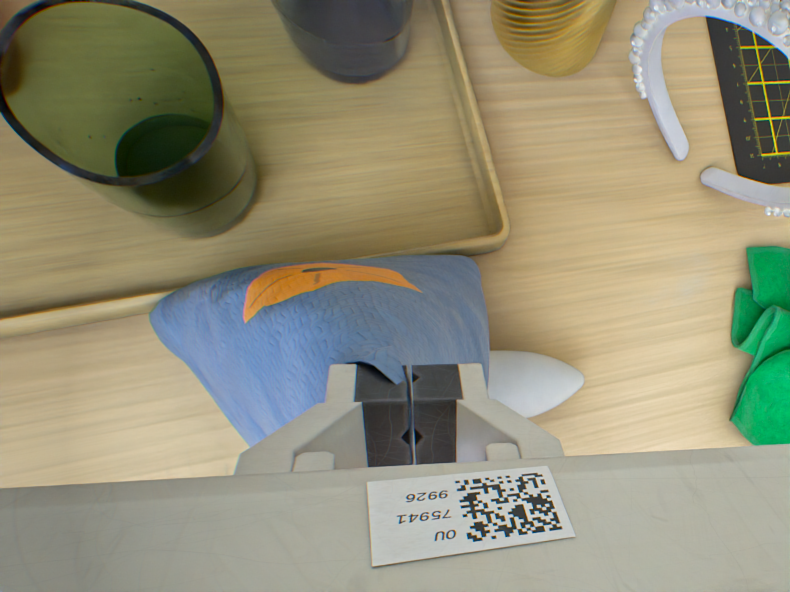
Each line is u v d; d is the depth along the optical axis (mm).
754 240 464
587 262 422
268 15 359
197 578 75
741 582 89
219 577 75
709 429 449
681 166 446
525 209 409
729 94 457
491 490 95
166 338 320
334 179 368
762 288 446
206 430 349
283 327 195
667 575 88
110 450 335
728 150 459
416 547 84
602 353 424
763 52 467
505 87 407
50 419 327
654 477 105
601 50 429
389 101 379
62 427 328
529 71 412
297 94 363
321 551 81
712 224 453
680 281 444
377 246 375
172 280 341
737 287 458
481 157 382
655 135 440
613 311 427
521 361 368
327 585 77
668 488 103
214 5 351
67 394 329
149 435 340
